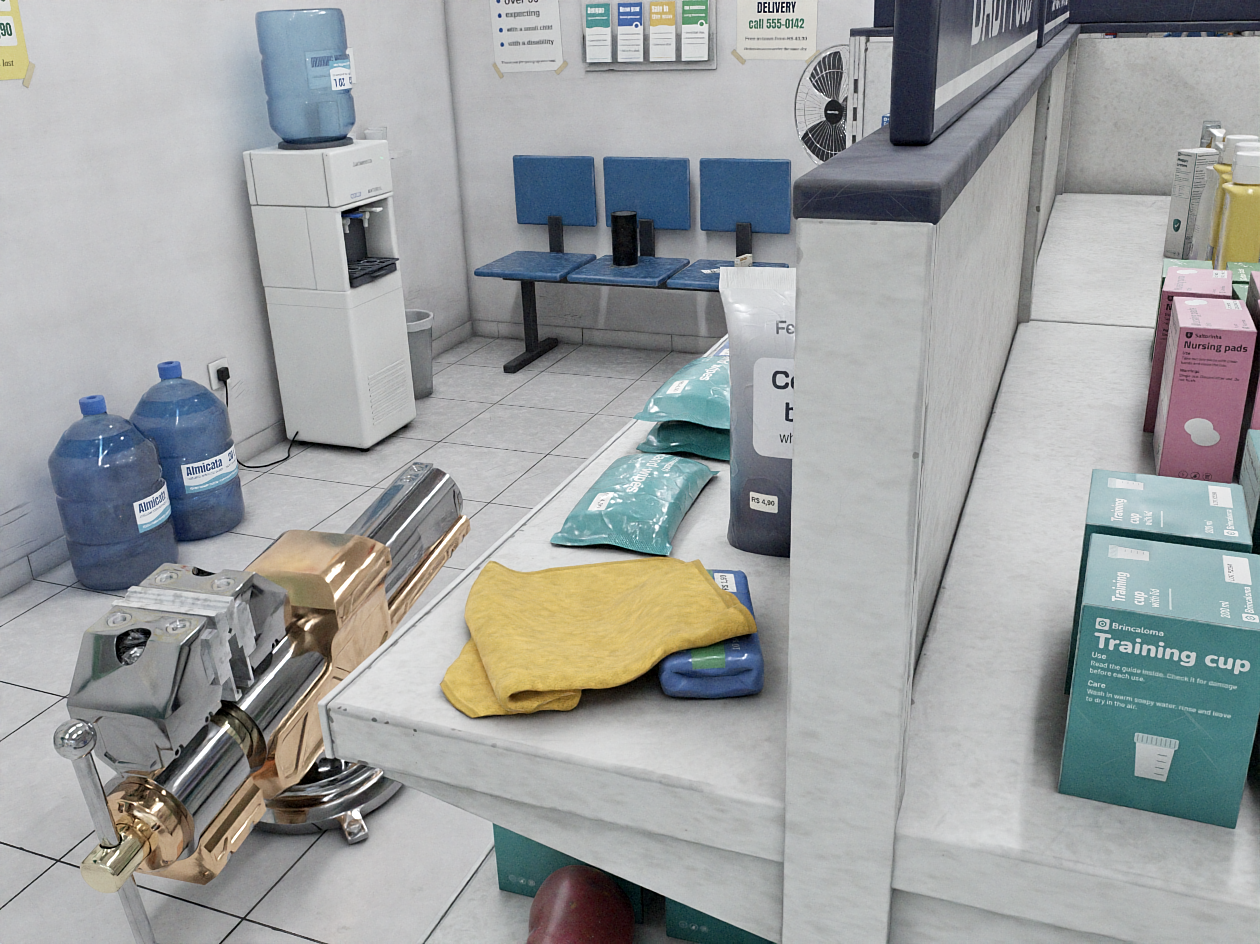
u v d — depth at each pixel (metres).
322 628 2.039
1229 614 0.481
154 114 3.281
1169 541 0.554
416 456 3.795
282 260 3.653
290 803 2.074
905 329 0.427
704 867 0.575
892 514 0.456
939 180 0.410
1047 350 1.173
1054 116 1.660
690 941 0.810
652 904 0.844
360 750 0.623
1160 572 0.517
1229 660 0.477
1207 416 0.826
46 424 3.049
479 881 0.873
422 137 4.598
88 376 3.164
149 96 3.256
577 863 0.826
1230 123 1.925
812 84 3.867
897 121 0.497
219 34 3.486
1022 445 0.934
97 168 3.114
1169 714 0.496
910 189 0.409
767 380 0.727
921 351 0.428
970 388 0.790
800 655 0.495
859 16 4.082
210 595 1.765
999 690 0.611
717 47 4.303
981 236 0.745
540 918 0.756
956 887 0.513
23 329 2.949
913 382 0.434
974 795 0.532
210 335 3.595
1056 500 0.832
